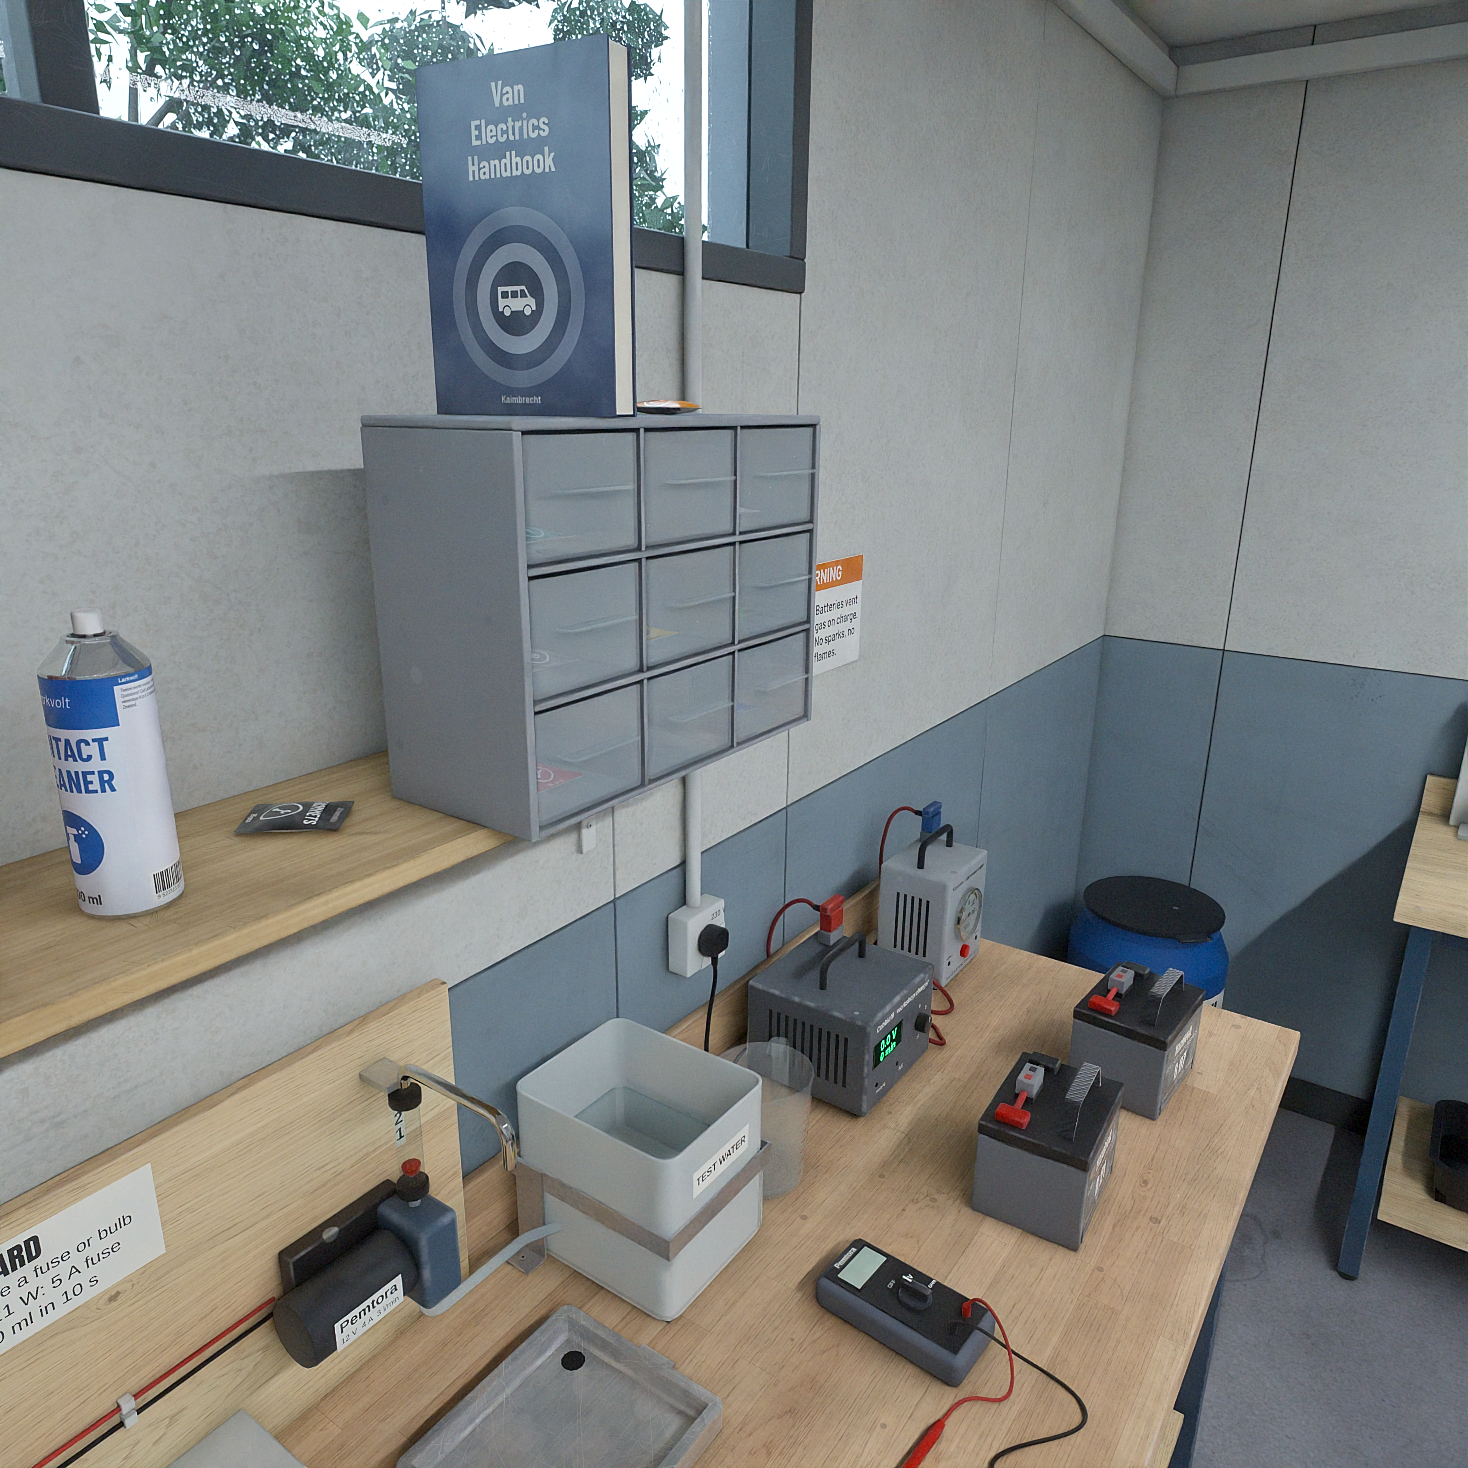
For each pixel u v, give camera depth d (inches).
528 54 28.93
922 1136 55.41
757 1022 58.87
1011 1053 62.56
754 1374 41.77
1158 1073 55.95
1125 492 109.78
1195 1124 56.52
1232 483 103.93
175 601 32.39
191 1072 35.58
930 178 65.94
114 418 30.08
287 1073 36.71
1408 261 92.12
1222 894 113.62
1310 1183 103.93
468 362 32.49
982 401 78.10
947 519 76.73
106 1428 33.49
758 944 65.17
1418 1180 94.20
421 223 36.70
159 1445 35.16
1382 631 99.63
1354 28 90.55
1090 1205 48.76
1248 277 99.17
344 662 37.64
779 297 55.15
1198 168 99.42
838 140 57.03
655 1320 44.18
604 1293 45.49
